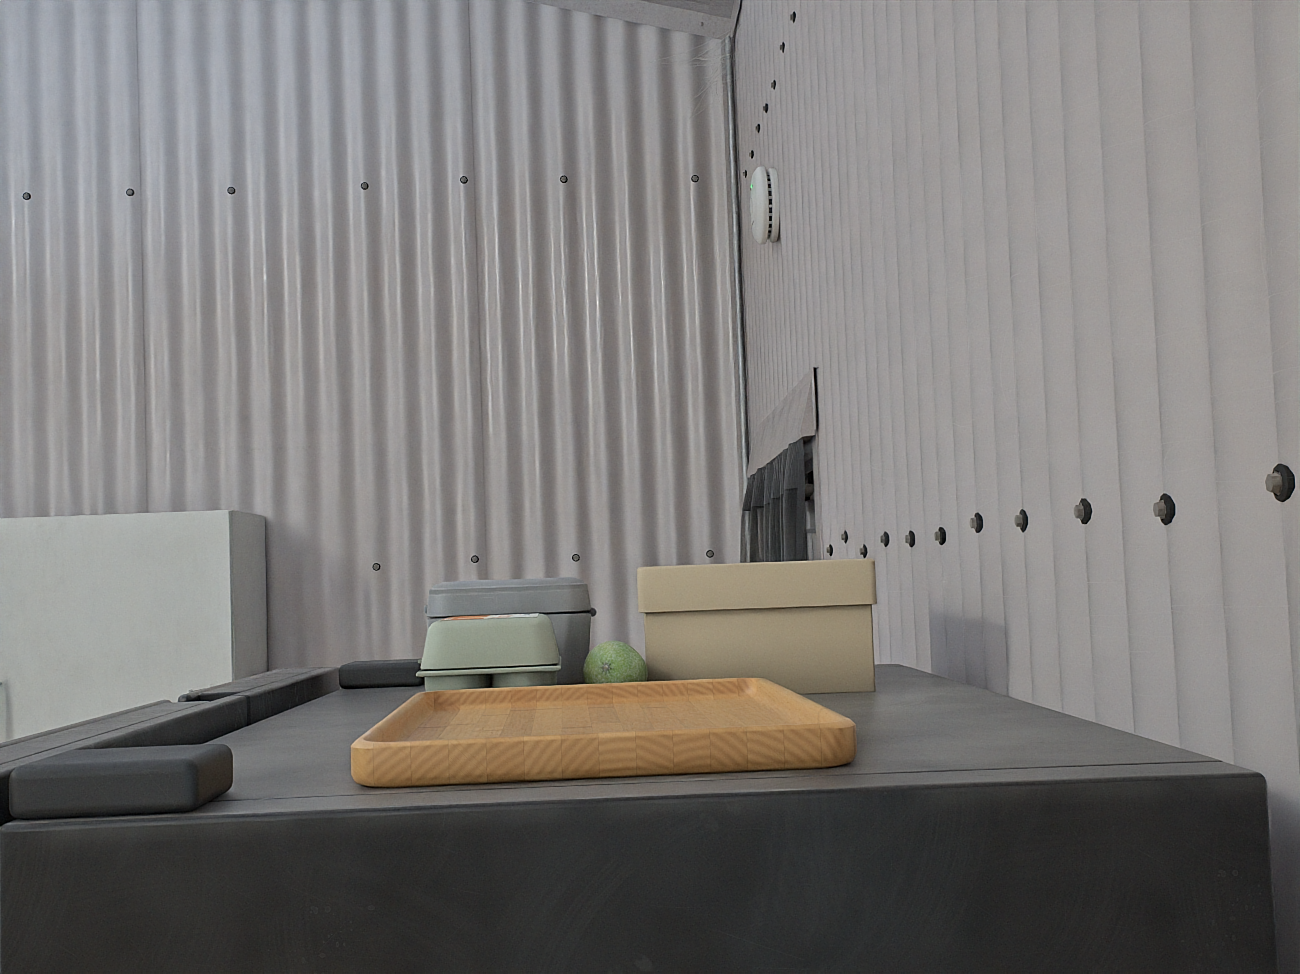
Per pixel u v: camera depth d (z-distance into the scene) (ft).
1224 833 2.237
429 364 11.506
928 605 5.121
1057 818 2.234
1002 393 4.118
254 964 2.199
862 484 6.381
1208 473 2.804
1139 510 3.093
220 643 10.285
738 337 11.479
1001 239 4.124
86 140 11.567
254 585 10.974
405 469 11.433
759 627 3.976
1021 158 3.887
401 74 11.640
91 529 10.316
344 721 3.673
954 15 4.469
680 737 2.430
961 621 4.797
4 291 11.486
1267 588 2.554
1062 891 2.227
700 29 11.674
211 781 2.310
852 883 2.222
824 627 3.973
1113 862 2.231
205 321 11.487
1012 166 3.913
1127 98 3.123
